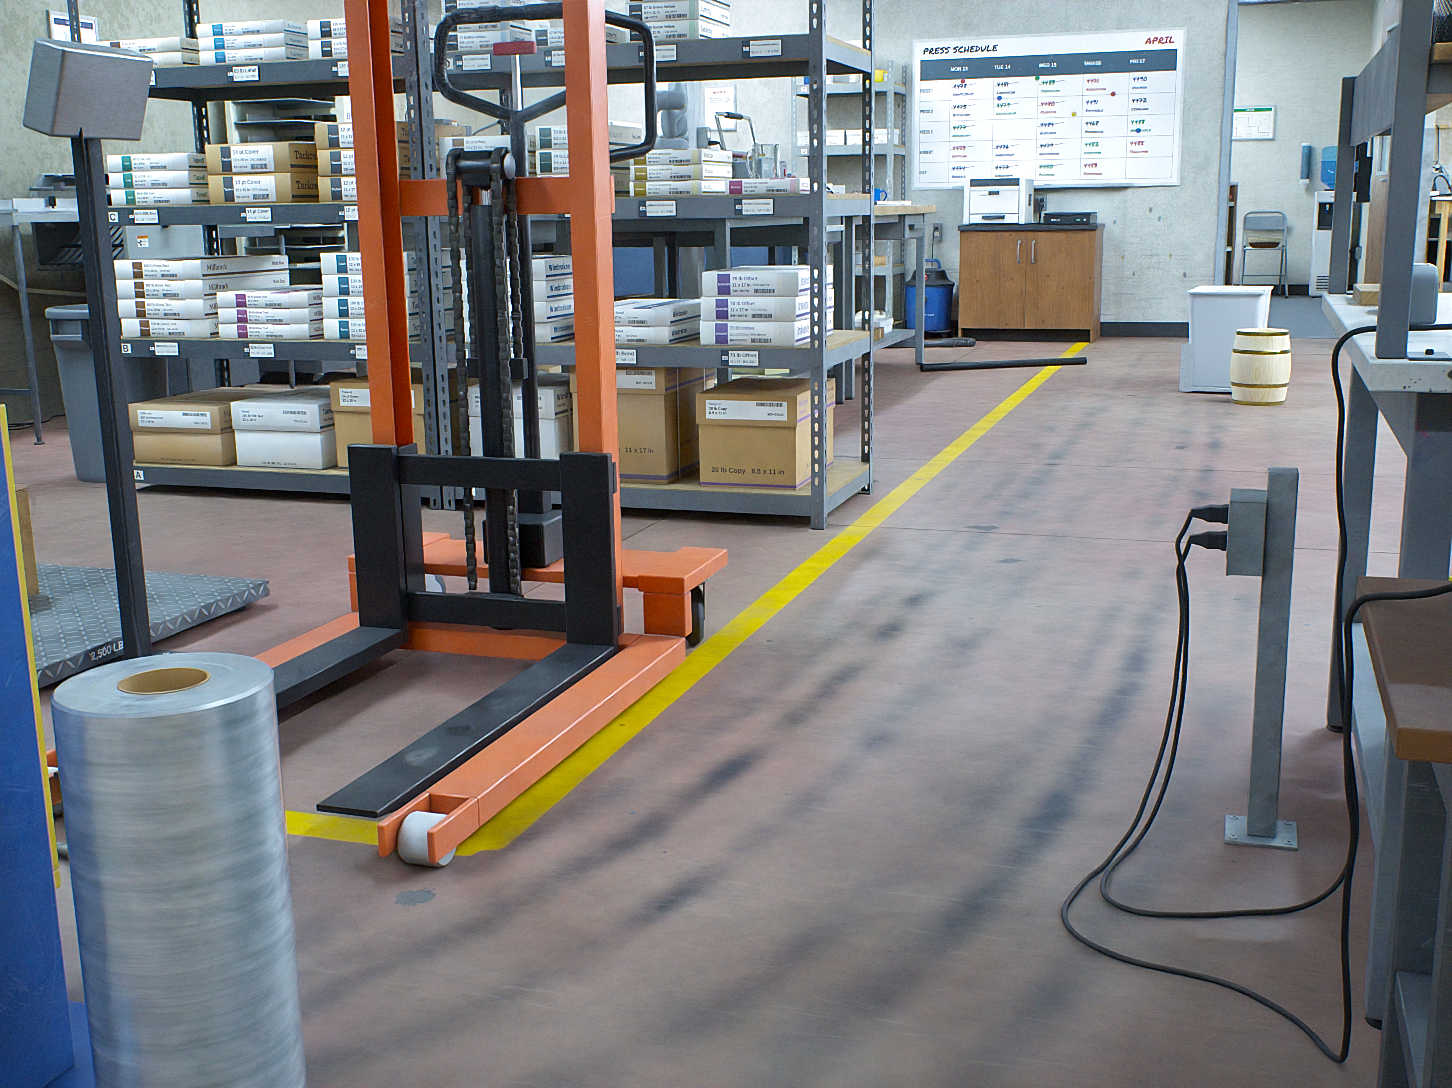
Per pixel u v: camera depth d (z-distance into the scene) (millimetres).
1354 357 1757
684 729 2752
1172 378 8029
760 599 3653
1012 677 3023
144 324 5028
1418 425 1580
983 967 1879
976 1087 1625
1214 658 3127
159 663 1446
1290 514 2131
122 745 1303
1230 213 13481
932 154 10655
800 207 4249
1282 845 2207
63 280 7236
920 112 10622
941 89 10545
